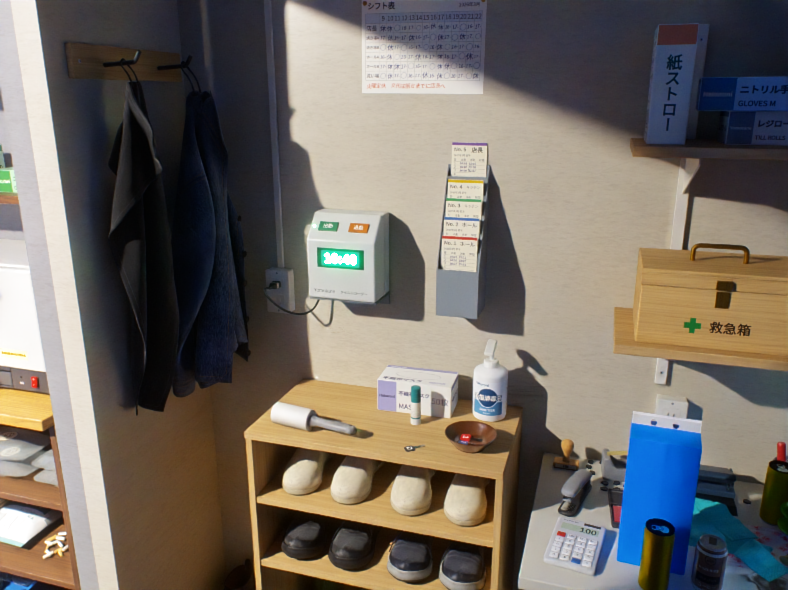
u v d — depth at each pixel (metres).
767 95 1.224
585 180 1.542
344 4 1.597
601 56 1.462
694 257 1.382
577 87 1.493
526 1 1.477
